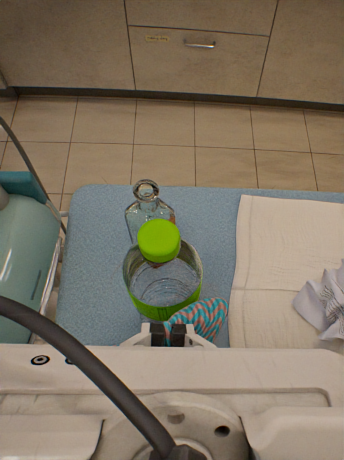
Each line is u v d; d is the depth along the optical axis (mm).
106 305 413
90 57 1431
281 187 1621
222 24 1333
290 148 1711
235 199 485
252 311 430
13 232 373
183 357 170
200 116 1717
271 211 481
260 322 426
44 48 1376
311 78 1577
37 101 1641
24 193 387
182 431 122
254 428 126
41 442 111
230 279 443
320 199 502
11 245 368
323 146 1741
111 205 460
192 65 1495
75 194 461
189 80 1565
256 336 420
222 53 1449
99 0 1222
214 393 150
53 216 429
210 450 129
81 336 398
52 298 1100
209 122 1710
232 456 132
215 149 1655
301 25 1345
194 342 206
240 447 130
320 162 1702
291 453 125
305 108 1816
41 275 406
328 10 1291
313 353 188
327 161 1710
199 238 458
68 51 1398
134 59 1453
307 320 430
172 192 478
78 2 1222
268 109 1787
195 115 1716
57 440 112
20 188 378
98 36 1349
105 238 443
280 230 475
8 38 1323
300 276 455
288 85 1610
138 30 1338
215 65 1500
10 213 378
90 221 449
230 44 1412
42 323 106
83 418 123
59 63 1445
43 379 141
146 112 1688
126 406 102
